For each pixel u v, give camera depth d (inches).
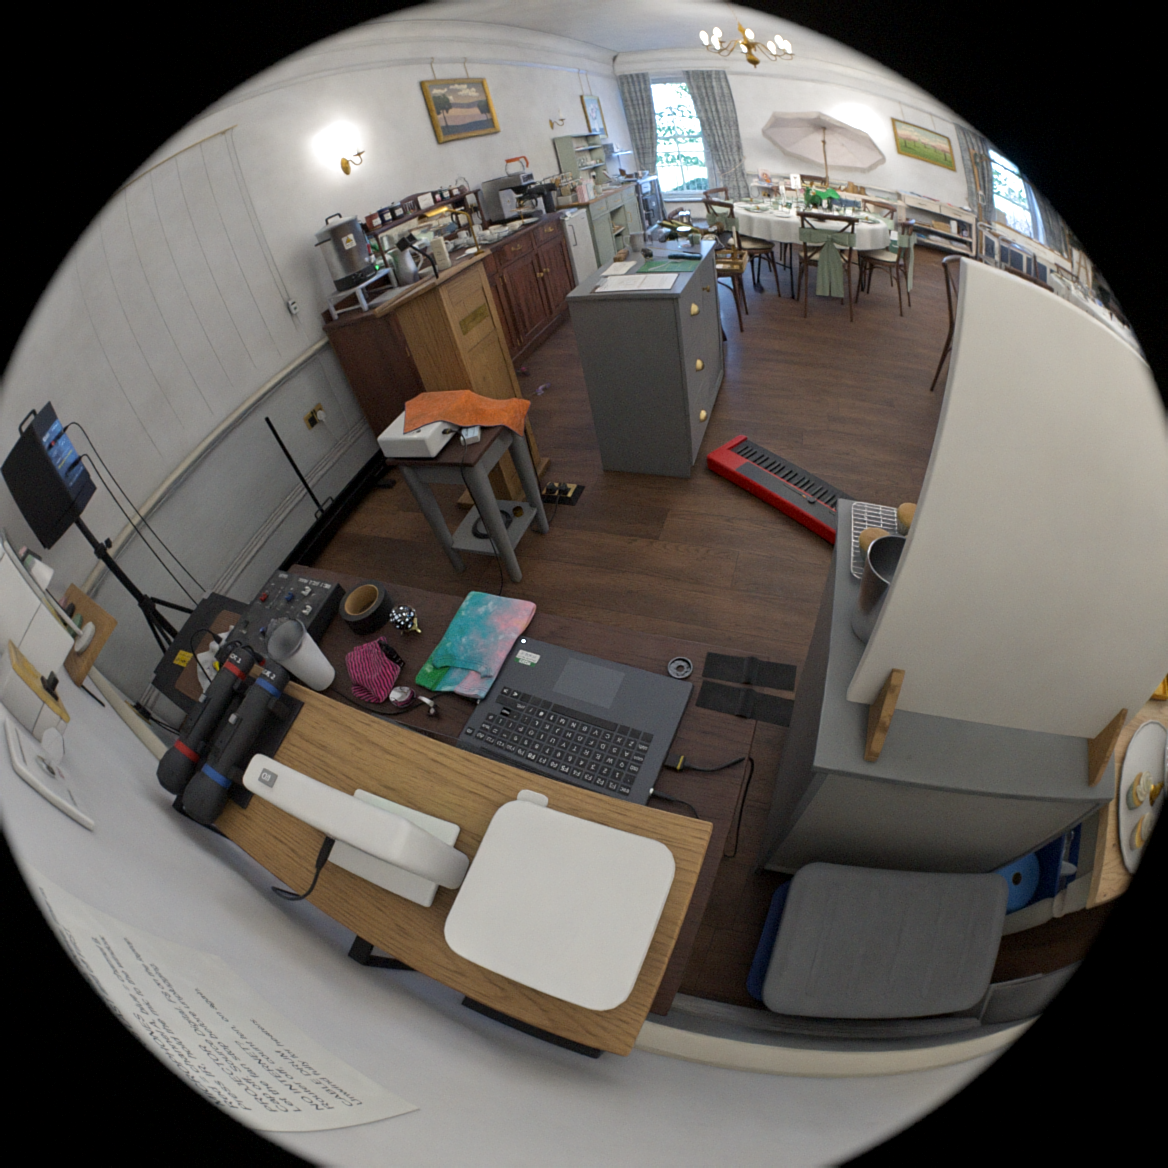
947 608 18.05
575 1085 9.89
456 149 108.91
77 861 5.75
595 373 80.40
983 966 21.95
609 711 31.32
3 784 4.30
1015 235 110.69
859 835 32.41
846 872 30.92
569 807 16.78
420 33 65.55
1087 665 15.88
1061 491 11.67
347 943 16.84
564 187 148.83
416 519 98.72
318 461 103.17
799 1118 7.92
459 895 12.55
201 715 20.08
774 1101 10.09
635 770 28.56
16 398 32.16
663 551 80.71
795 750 40.99
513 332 126.36
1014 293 8.20
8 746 6.13
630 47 144.91
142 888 7.87
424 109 90.32
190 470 73.36
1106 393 8.01
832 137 151.08
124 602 64.94
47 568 24.67
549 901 12.15
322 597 41.14
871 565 24.76
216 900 11.61
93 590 57.86
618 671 32.97
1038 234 135.74
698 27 96.01
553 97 139.49
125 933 5.01
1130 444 8.34
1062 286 90.13
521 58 111.21
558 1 61.51
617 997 10.17
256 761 14.00
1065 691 17.78
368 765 19.12
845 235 104.25
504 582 83.06
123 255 42.73
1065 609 14.76
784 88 151.81
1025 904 30.64
